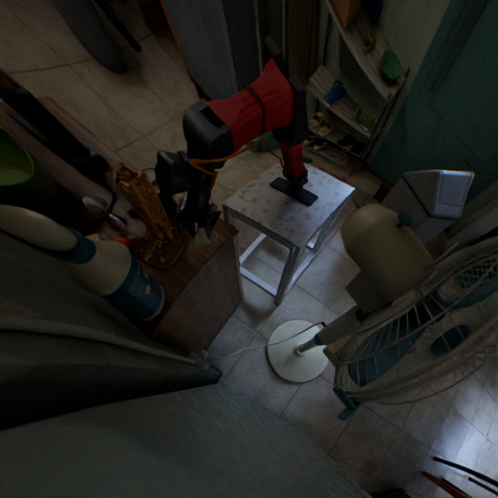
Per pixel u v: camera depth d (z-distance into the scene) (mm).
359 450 1446
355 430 1461
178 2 1302
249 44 1324
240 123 306
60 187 565
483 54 1068
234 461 310
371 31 1092
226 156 331
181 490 150
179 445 233
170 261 601
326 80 1307
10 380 137
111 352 248
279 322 1458
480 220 1387
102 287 316
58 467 107
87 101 1380
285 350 1388
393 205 1372
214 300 941
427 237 1475
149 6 1608
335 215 1053
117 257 319
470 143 1232
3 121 569
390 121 1338
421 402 1598
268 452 480
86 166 578
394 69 1132
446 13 1057
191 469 200
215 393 733
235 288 1105
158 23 1607
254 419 767
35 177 496
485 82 1099
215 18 1220
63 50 1403
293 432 1076
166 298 599
